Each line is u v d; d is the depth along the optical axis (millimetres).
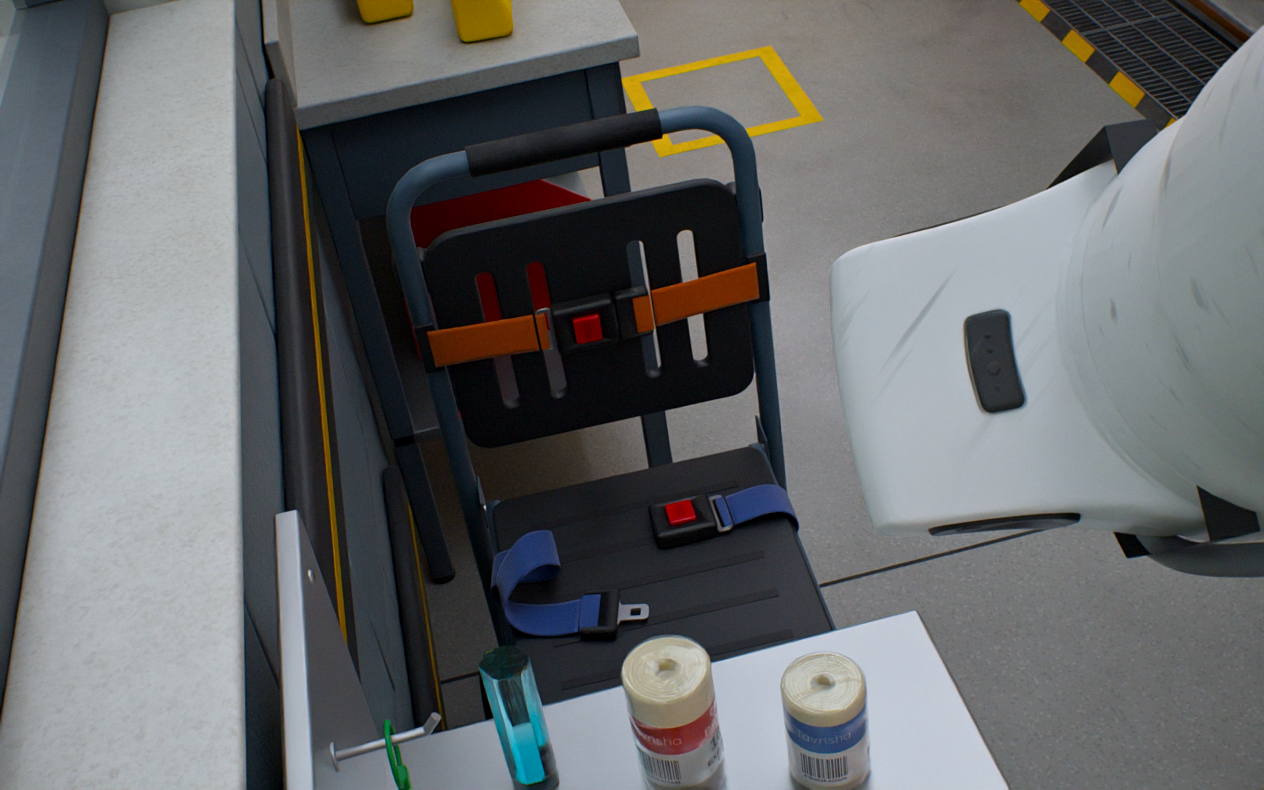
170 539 830
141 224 1116
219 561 810
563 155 1562
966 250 327
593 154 2026
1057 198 323
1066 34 3593
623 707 1023
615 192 2056
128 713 732
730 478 1748
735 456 1778
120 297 1038
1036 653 2124
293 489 1141
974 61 3546
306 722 762
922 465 323
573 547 1691
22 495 858
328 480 1234
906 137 3307
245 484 1002
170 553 821
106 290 1048
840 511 2403
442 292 1629
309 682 786
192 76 1314
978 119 3329
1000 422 319
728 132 1585
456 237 1594
